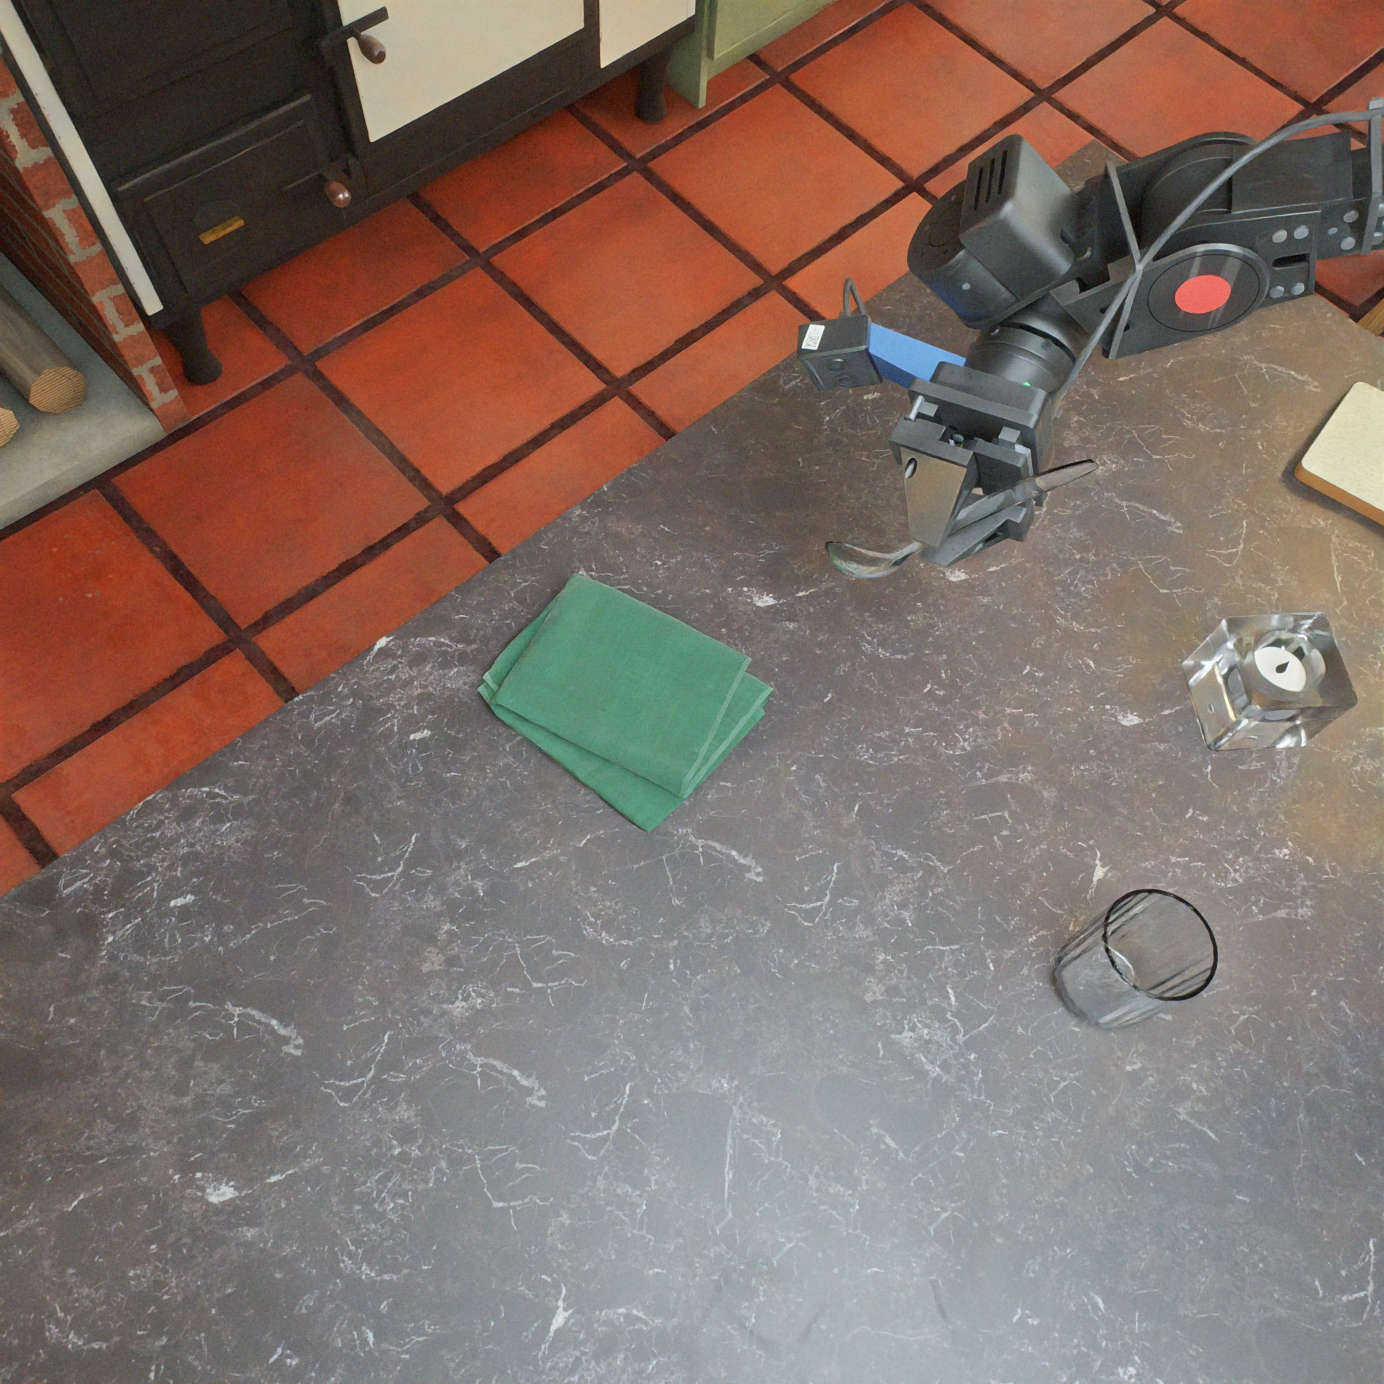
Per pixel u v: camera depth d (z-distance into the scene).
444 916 0.793
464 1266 0.707
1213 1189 0.753
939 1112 0.761
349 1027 0.760
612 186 2.195
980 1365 0.704
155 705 1.704
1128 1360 0.711
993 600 0.926
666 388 2.007
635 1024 0.771
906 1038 0.779
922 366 0.682
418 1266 0.706
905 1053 0.775
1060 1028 0.788
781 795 0.845
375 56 1.593
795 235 2.173
